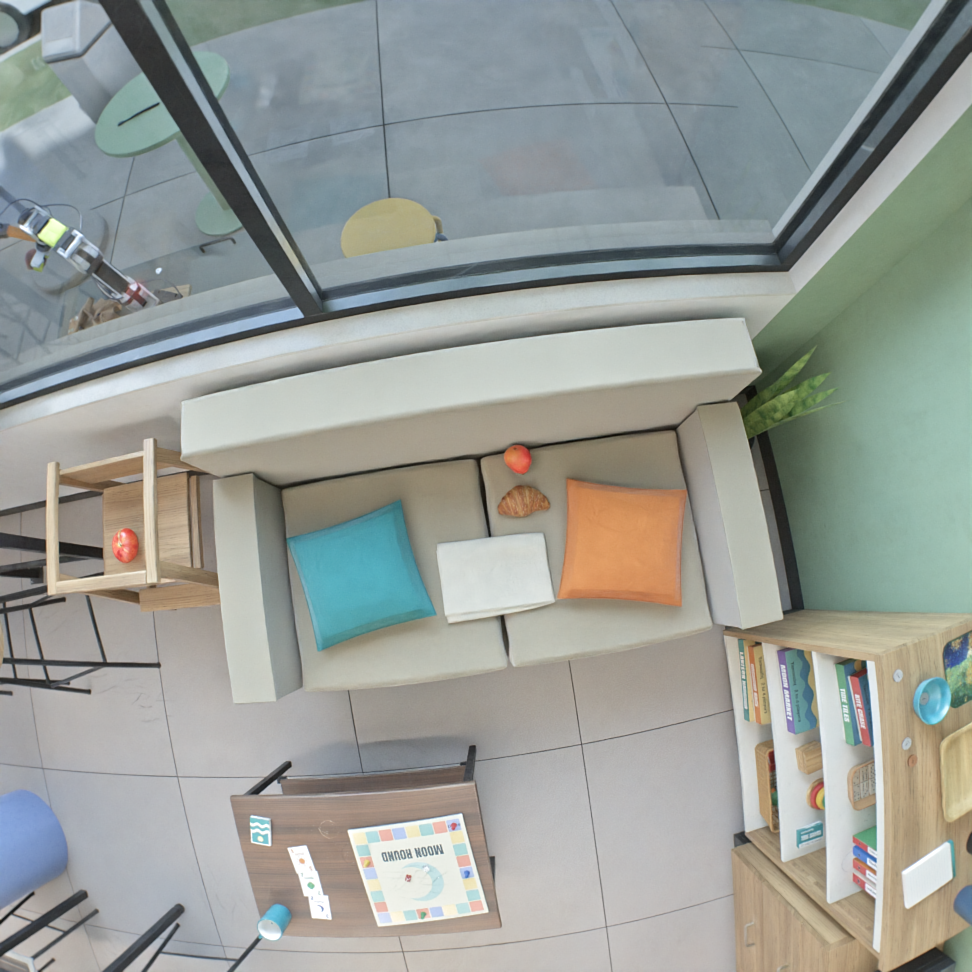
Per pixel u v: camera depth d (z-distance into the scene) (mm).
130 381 1135
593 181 2163
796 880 1188
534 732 1748
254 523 1283
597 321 1238
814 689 1334
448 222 2120
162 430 1418
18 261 2167
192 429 1143
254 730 1745
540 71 2319
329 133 2242
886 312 1111
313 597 1317
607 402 1230
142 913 1575
